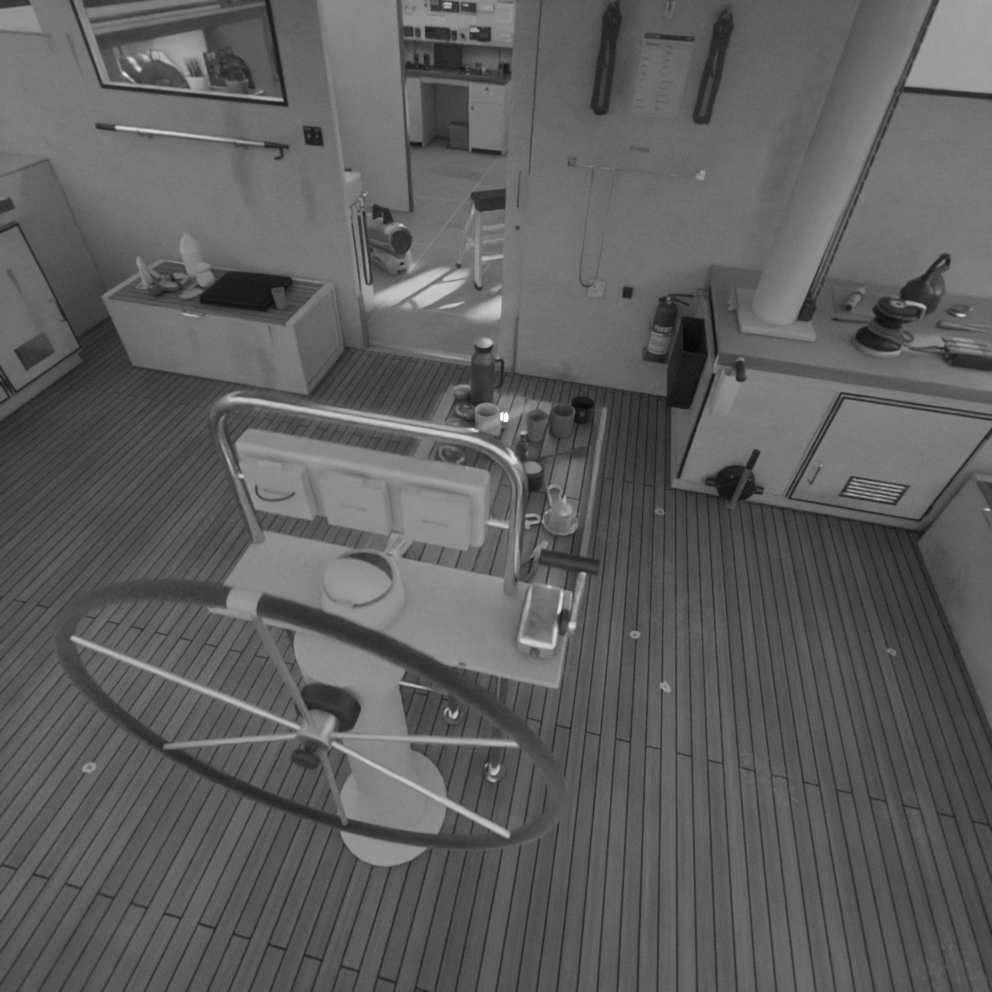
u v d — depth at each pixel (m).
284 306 3.201
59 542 2.545
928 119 2.401
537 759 0.854
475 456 1.943
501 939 1.610
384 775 1.483
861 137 1.977
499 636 1.159
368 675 1.105
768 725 2.079
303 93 2.840
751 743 2.030
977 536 2.347
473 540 1.092
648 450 3.159
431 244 5.054
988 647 2.183
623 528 2.739
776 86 2.435
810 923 1.665
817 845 1.809
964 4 2.976
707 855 1.777
